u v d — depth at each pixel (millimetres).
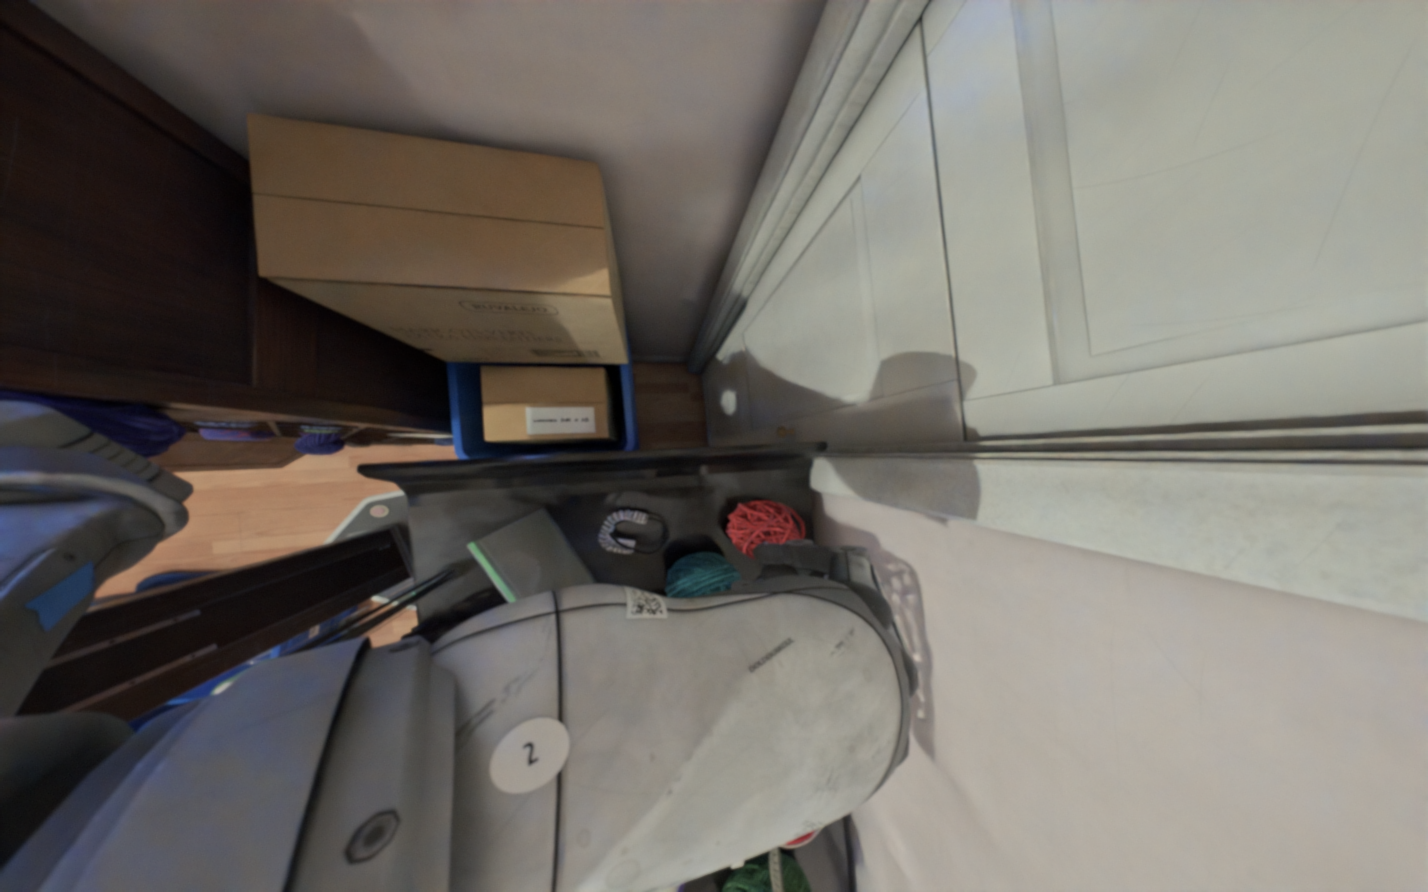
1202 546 114
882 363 342
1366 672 96
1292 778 110
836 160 386
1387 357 110
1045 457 170
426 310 435
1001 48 211
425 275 374
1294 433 116
